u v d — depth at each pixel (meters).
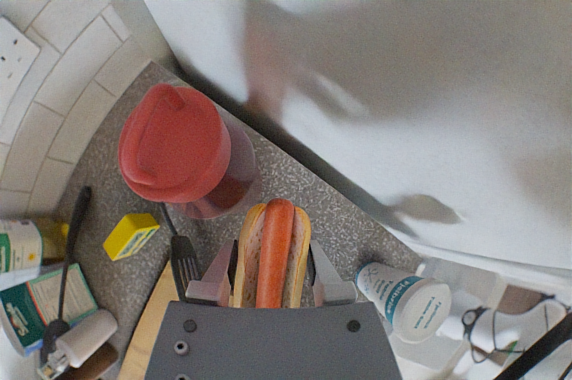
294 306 0.131
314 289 0.126
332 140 0.243
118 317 0.243
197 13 0.156
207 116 0.083
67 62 0.150
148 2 0.168
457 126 0.103
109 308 0.243
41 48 0.098
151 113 0.061
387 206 0.309
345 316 0.084
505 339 0.248
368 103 0.147
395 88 0.116
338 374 0.059
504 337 0.250
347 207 0.302
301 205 0.296
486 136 0.090
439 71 0.083
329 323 0.081
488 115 0.079
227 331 0.074
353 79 0.135
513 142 0.076
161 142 0.080
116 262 0.256
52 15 0.083
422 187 0.193
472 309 0.395
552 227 0.077
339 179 0.352
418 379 1.139
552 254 0.088
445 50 0.071
